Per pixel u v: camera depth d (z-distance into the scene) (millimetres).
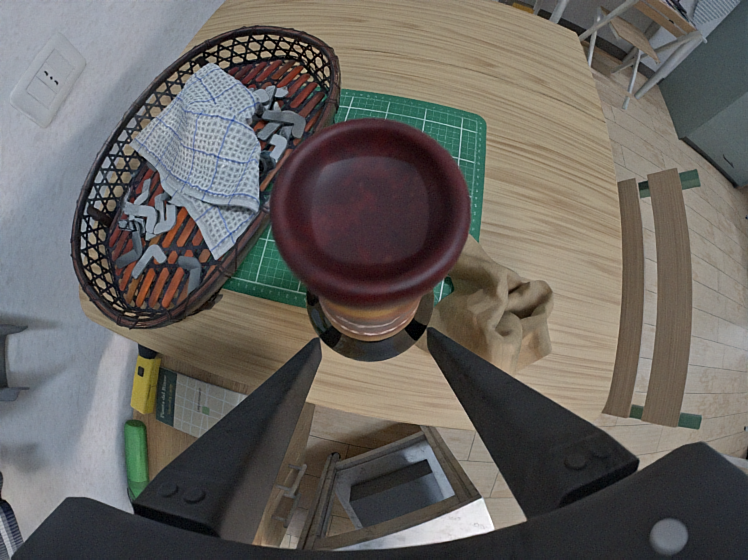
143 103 259
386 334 106
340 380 302
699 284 1043
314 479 952
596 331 304
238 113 254
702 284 1044
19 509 139
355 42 373
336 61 252
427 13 389
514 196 330
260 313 313
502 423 64
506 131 345
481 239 322
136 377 441
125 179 344
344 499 804
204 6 375
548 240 322
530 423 58
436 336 145
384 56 367
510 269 303
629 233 388
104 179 259
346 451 971
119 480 403
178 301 270
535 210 328
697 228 1097
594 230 324
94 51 215
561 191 332
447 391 299
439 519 419
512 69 366
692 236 1089
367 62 365
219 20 400
